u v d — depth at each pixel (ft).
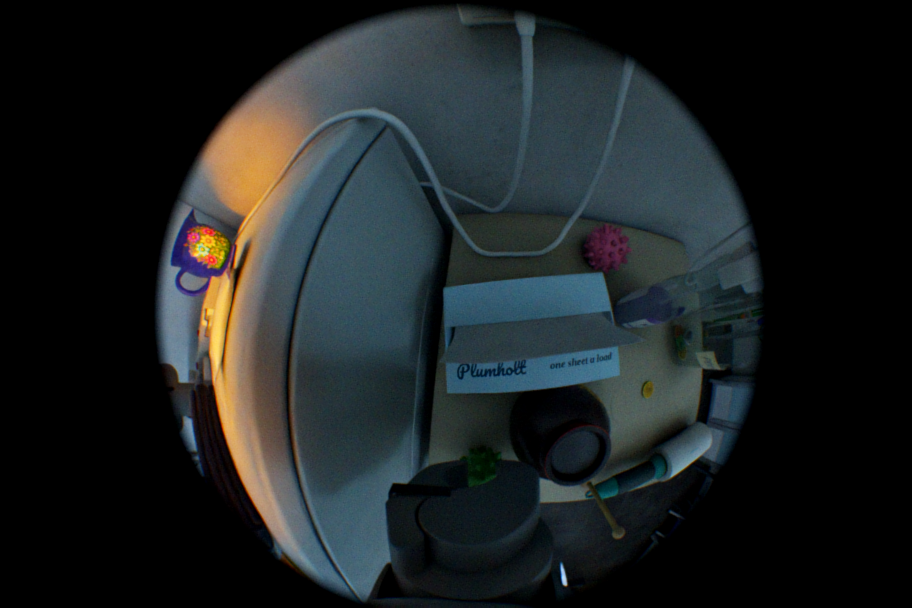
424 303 0.715
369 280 0.382
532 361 0.427
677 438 0.278
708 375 1.511
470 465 0.444
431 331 0.796
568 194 0.598
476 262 0.743
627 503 1.472
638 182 0.381
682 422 0.327
